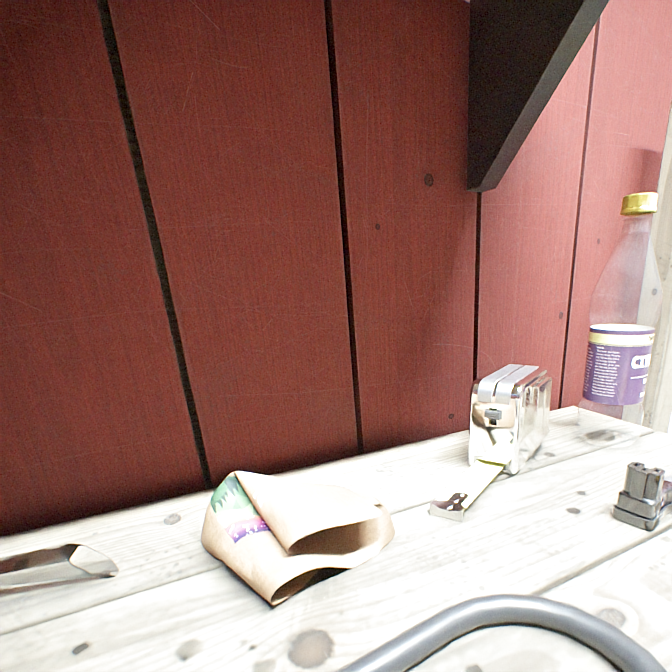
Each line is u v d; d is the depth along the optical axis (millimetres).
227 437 375
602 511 319
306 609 229
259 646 206
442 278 436
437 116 385
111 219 293
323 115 339
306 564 237
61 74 261
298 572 230
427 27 359
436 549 278
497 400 359
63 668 197
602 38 448
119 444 334
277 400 388
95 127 276
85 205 284
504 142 356
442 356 465
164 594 242
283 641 209
